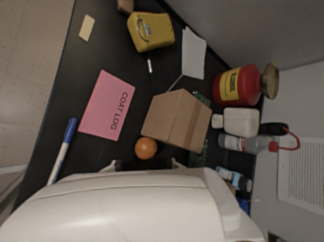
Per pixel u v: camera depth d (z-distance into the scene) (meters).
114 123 0.261
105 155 0.256
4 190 0.479
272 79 0.381
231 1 0.298
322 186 0.366
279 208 0.421
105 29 0.246
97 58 0.240
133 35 0.252
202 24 0.363
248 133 0.350
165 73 0.333
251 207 0.476
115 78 0.259
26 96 0.822
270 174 0.453
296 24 0.326
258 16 0.319
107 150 0.258
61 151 0.208
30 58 0.827
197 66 0.402
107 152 0.258
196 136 0.255
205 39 0.411
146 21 0.247
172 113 0.226
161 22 0.274
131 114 0.284
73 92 0.221
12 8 0.787
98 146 0.248
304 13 0.302
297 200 0.393
